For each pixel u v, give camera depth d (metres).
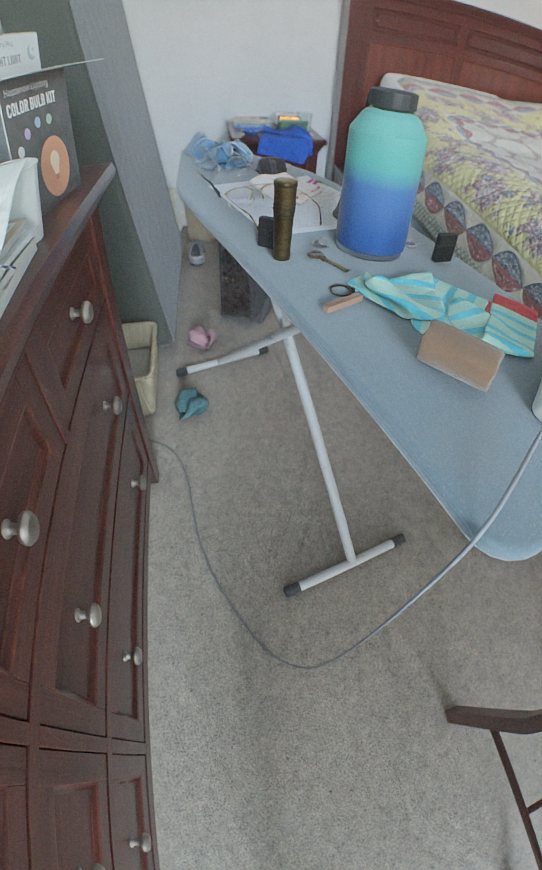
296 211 0.763
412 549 1.168
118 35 1.156
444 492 0.367
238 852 0.675
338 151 2.106
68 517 0.525
